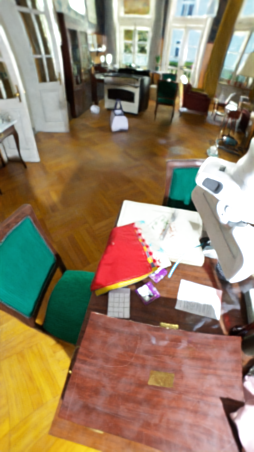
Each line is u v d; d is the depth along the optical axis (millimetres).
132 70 3835
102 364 490
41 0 2027
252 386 506
